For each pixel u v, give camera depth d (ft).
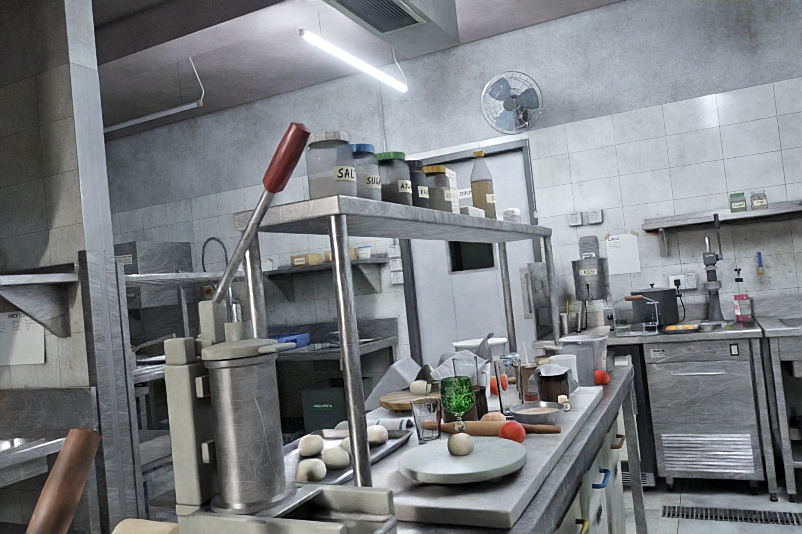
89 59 7.956
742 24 12.269
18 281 6.998
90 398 7.484
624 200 13.253
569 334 12.441
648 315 11.909
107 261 7.870
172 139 18.686
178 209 18.625
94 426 7.470
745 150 12.279
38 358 7.991
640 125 13.096
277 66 14.920
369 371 15.941
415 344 15.361
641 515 7.930
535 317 12.053
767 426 10.235
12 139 8.189
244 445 2.422
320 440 4.820
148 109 17.138
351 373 3.498
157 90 15.716
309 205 3.578
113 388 7.758
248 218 3.766
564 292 13.817
